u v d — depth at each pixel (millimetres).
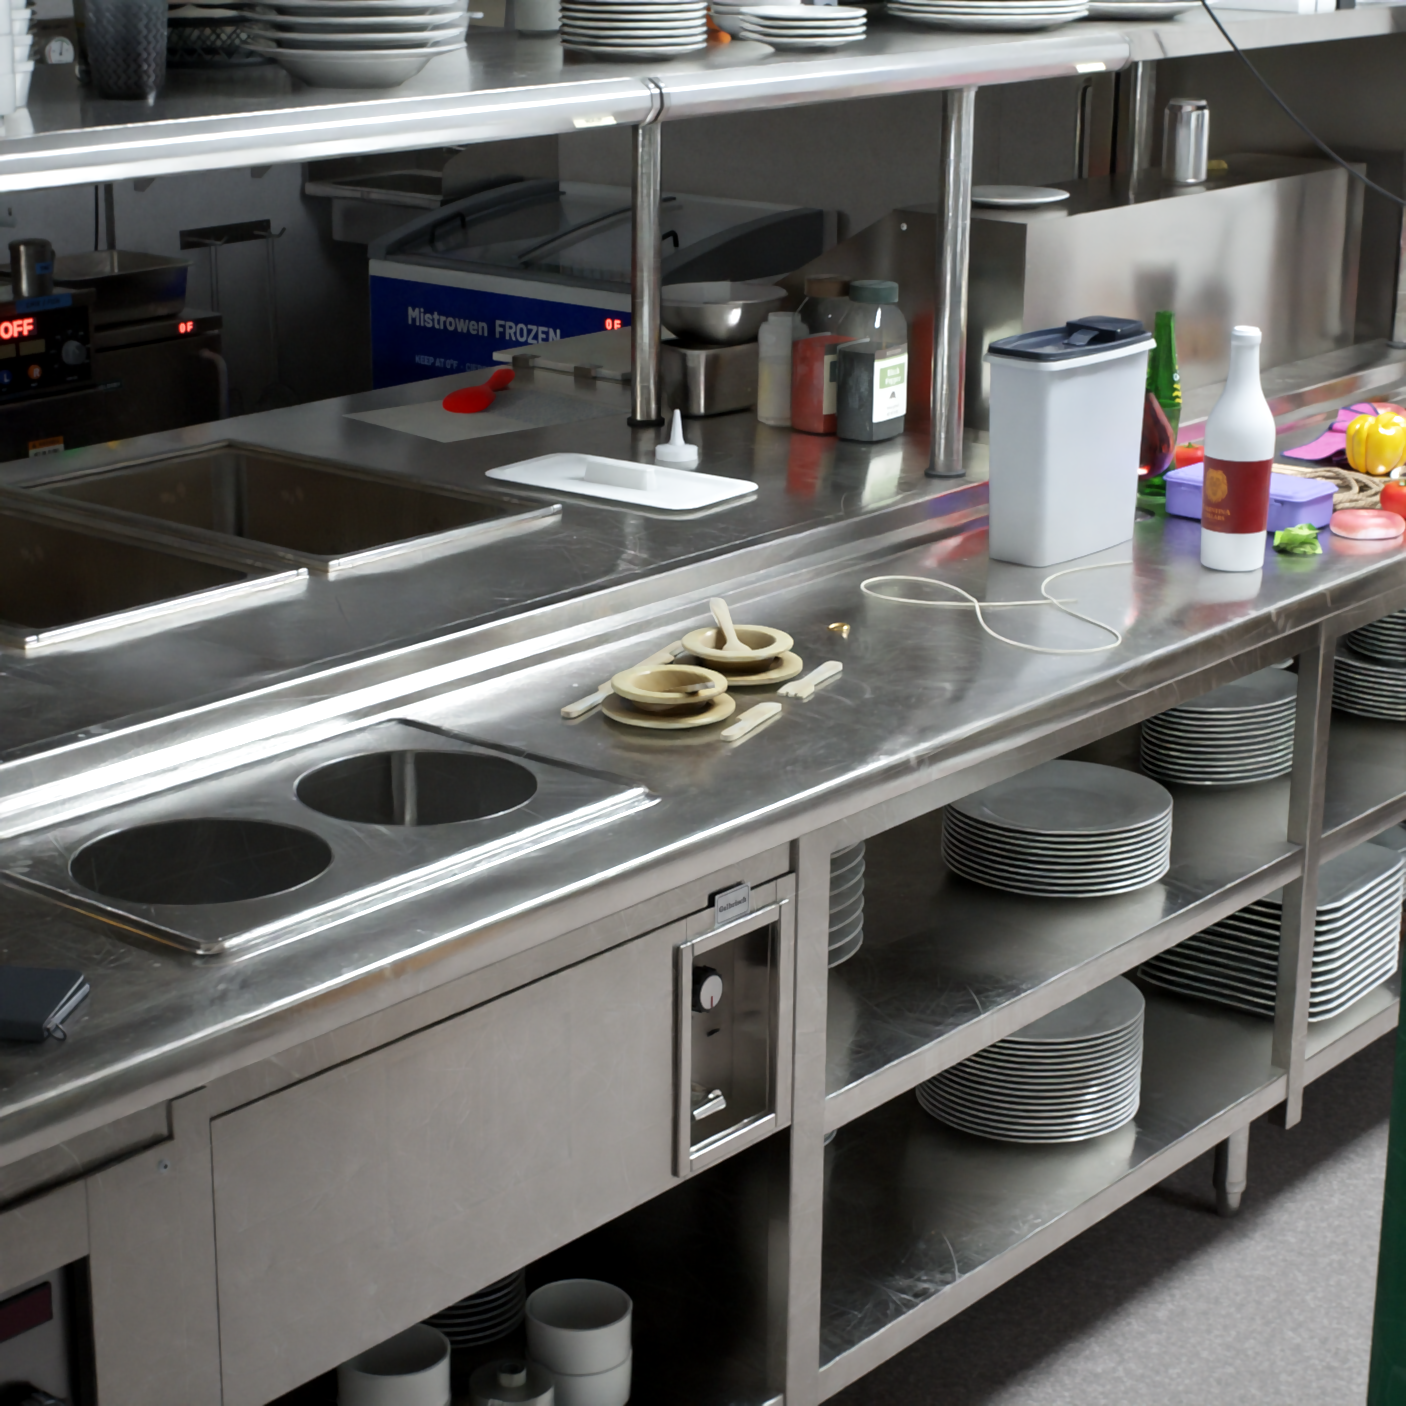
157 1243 2165
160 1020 2155
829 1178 3337
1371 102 4679
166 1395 2203
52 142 2494
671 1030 2619
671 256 5911
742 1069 2779
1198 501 3701
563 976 2485
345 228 6706
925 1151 3407
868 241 4049
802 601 3315
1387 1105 4086
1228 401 3418
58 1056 2091
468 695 2952
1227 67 4828
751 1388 2891
